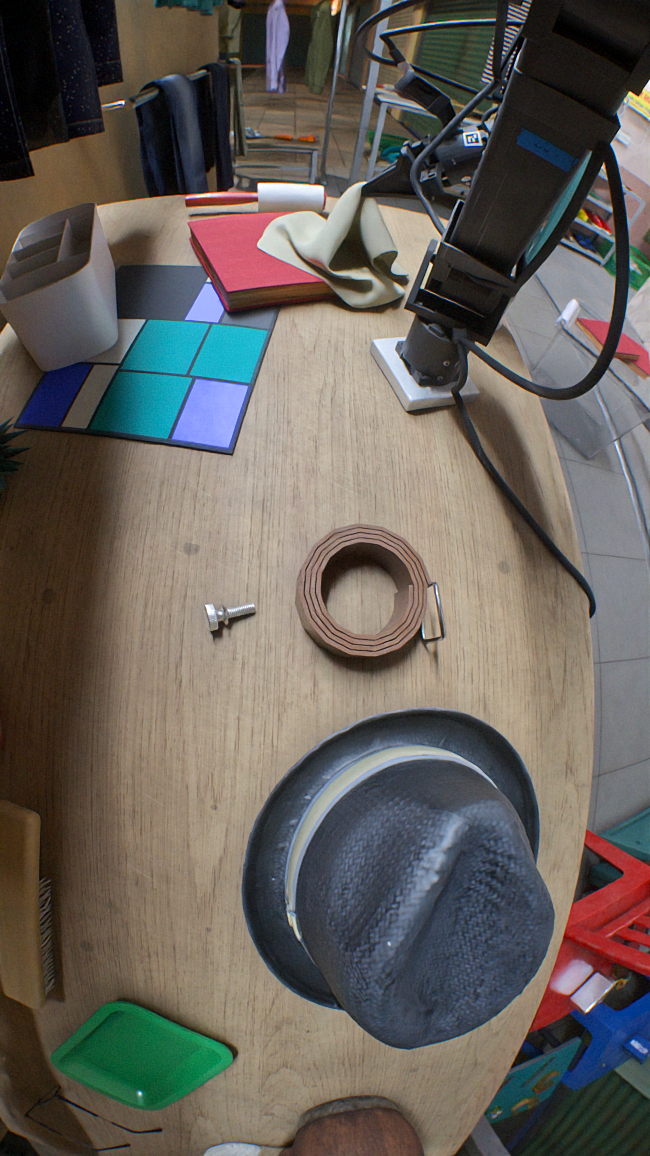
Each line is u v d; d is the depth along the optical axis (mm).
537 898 127
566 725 267
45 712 257
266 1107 145
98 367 340
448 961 136
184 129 458
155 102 401
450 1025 113
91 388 332
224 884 230
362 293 361
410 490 316
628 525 1170
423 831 156
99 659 270
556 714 269
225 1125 129
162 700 265
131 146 511
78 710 259
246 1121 134
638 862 530
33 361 347
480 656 281
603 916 439
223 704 266
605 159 64
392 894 141
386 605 289
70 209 298
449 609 290
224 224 379
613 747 944
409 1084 154
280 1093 155
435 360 299
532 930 121
